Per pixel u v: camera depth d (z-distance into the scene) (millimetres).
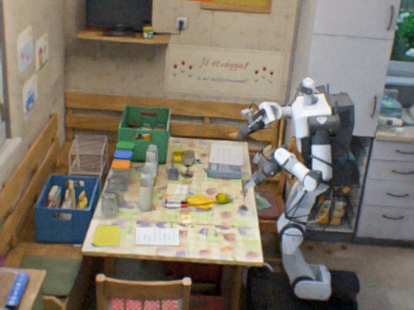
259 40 4407
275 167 3145
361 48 3846
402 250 4438
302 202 3252
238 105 4552
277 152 3133
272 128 4628
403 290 3991
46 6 3841
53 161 4060
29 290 2302
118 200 3284
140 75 4512
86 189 3691
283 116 3507
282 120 4532
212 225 3118
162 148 3693
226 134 4630
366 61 3879
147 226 3064
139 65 4482
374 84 3938
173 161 3783
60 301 2933
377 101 3983
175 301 2958
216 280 3854
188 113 4573
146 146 3687
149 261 4067
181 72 4499
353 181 3219
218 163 3800
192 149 3971
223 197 3304
